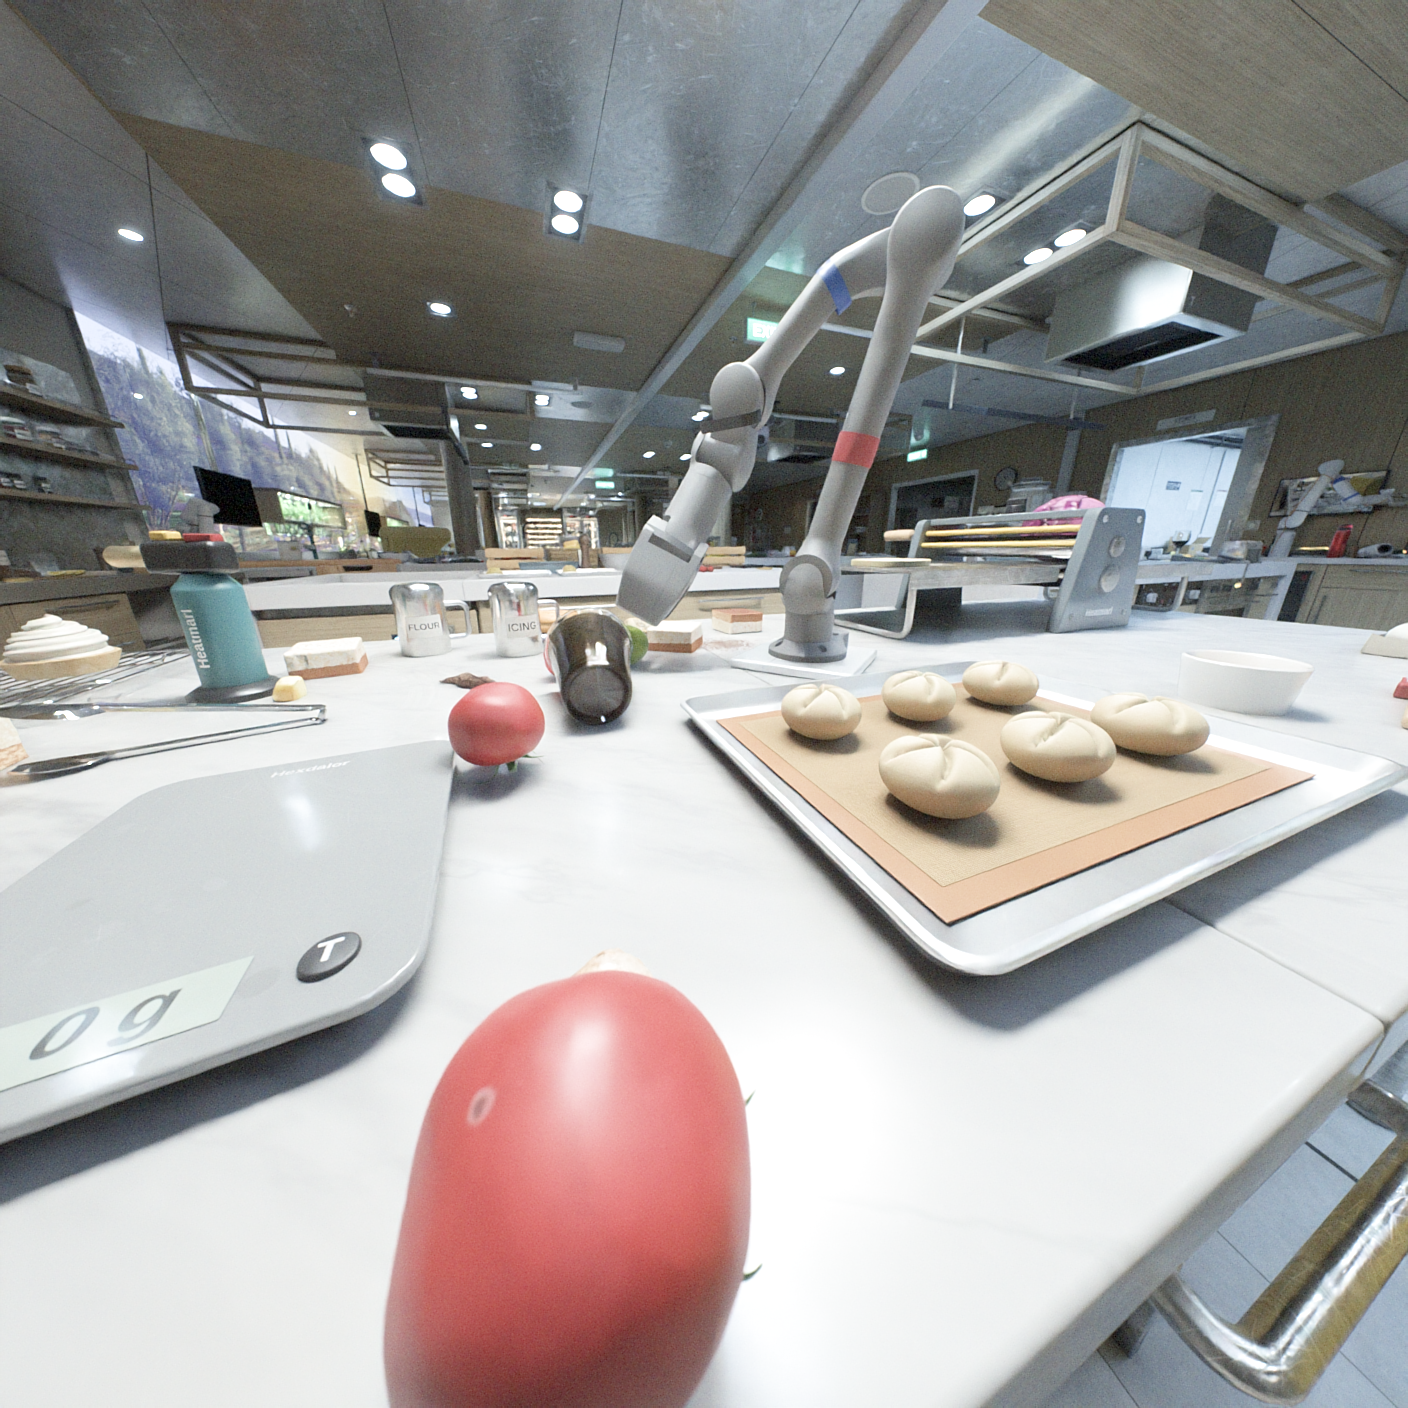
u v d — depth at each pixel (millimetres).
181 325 3024
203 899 179
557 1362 52
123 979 146
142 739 377
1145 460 5404
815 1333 89
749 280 2288
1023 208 1872
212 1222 105
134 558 442
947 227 412
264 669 497
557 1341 52
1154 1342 583
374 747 358
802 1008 152
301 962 149
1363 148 1634
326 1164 115
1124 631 808
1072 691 442
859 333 2749
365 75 1353
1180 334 2477
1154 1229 103
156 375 3467
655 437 5788
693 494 551
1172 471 5646
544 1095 68
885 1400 82
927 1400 82
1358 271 2558
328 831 222
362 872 194
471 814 266
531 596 644
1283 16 1223
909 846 226
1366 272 2568
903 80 1313
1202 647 678
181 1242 102
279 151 1607
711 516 563
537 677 550
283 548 3917
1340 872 213
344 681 540
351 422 5377
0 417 2315
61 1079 118
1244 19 1229
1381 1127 795
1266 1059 136
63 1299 94
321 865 198
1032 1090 129
